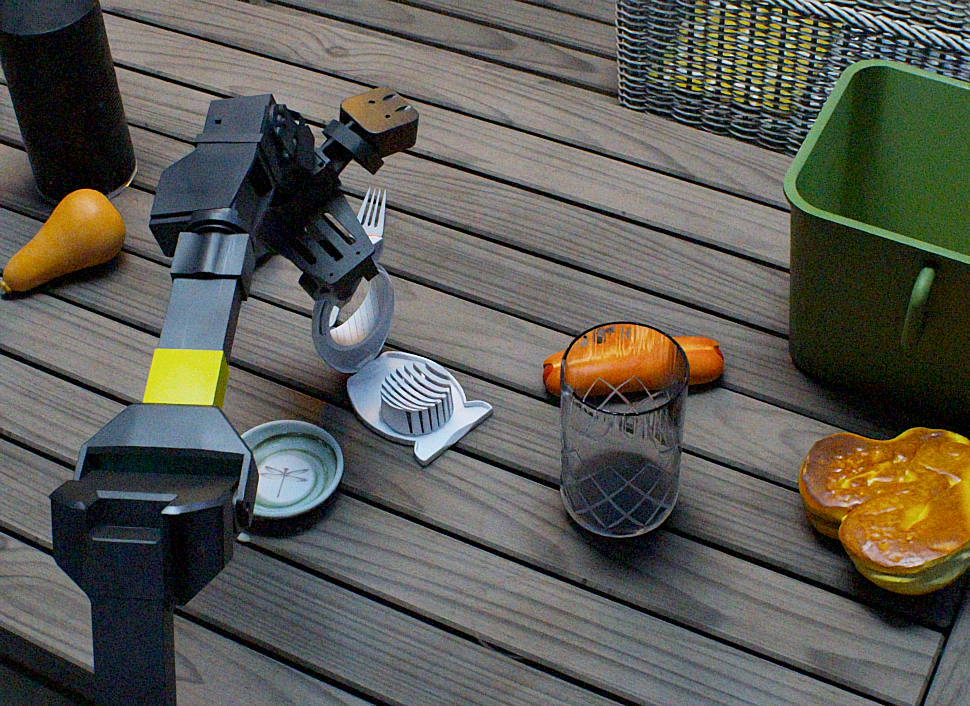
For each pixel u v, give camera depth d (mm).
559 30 2127
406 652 1122
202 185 1009
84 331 1355
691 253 1395
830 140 1242
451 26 2141
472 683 1102
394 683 1104
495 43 2110
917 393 1238
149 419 904
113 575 822
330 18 2184
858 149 1317
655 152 1492
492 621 1137
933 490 1136
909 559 1090
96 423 1282
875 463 1167
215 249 979
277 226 1145
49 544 1198
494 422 1267
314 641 1130
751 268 1379
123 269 1407
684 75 1904
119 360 1329
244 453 890
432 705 1091
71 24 1330
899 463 1164
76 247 1370
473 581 1161
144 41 1650
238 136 1028
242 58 1622
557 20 2142
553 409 1274
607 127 1520
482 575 1165
